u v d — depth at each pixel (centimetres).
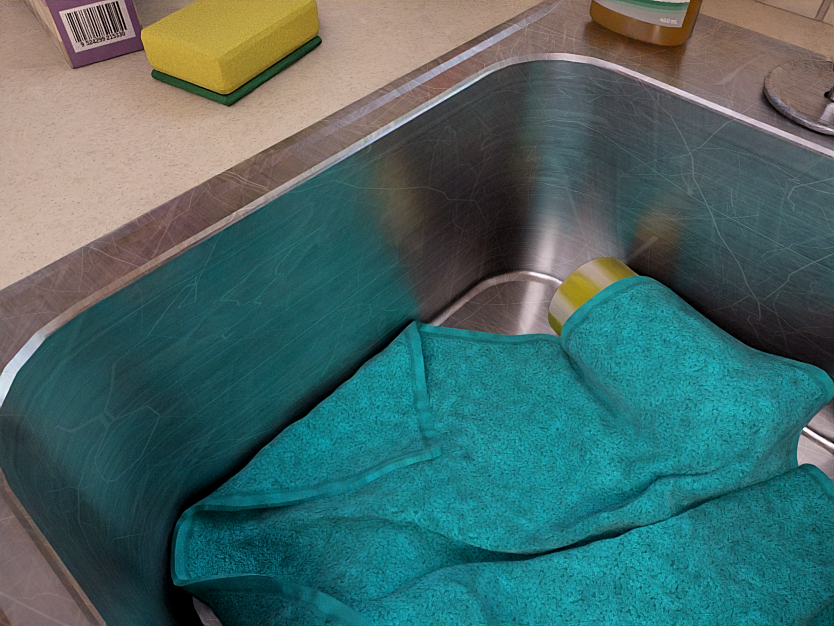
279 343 38.6
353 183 36.6
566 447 42.7
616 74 41.6
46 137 36.0
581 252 51.4
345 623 30.6
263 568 38.1
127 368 31.0
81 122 37.0
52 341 27.0
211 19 38.6
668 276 46.8
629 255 48.3
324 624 30.6
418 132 38.8
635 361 40.4
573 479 41.2
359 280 41.6
